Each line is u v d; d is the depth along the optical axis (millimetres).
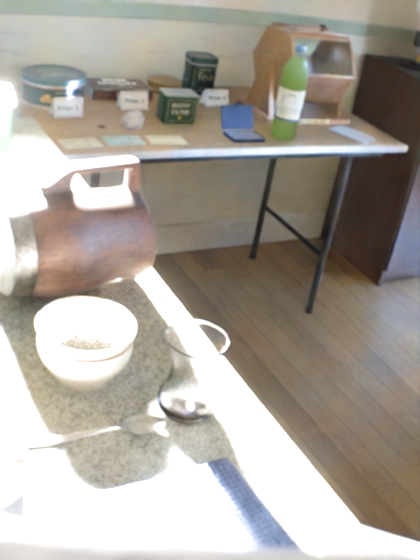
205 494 599
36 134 1294
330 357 2409
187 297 2595
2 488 574
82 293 857
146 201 2705
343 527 130
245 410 719
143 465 629
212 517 577
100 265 800
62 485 590
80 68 2302
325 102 2351
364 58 2839
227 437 680
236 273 2807
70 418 665
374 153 2315
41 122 1932
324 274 2920
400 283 2963
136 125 1960
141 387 724
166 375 748
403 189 2709
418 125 2595
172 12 2331
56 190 781
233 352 2346
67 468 609
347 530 128
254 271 2845
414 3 2810
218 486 609
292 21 2568
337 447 2016
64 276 775
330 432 2069
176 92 2067
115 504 571
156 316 841
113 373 688
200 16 2387
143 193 2680
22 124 1330
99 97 2172
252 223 2992
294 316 2601
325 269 2959
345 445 2028
